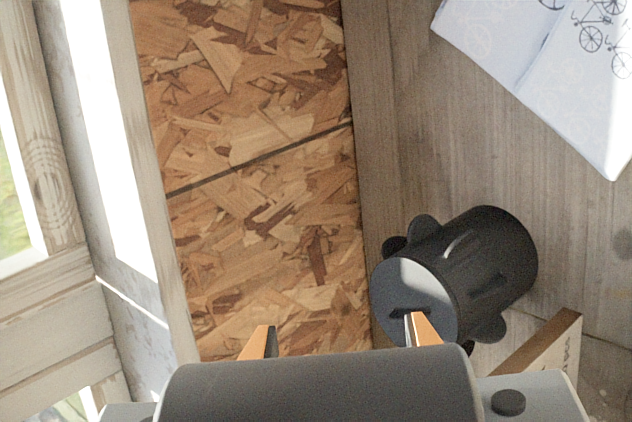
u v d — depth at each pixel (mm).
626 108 470
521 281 579
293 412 91
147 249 571
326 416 90
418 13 597
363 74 672
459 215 613
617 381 571
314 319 738
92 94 550
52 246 636
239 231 643
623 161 483
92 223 643
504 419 114
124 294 645
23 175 609
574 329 570
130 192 558
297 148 670
